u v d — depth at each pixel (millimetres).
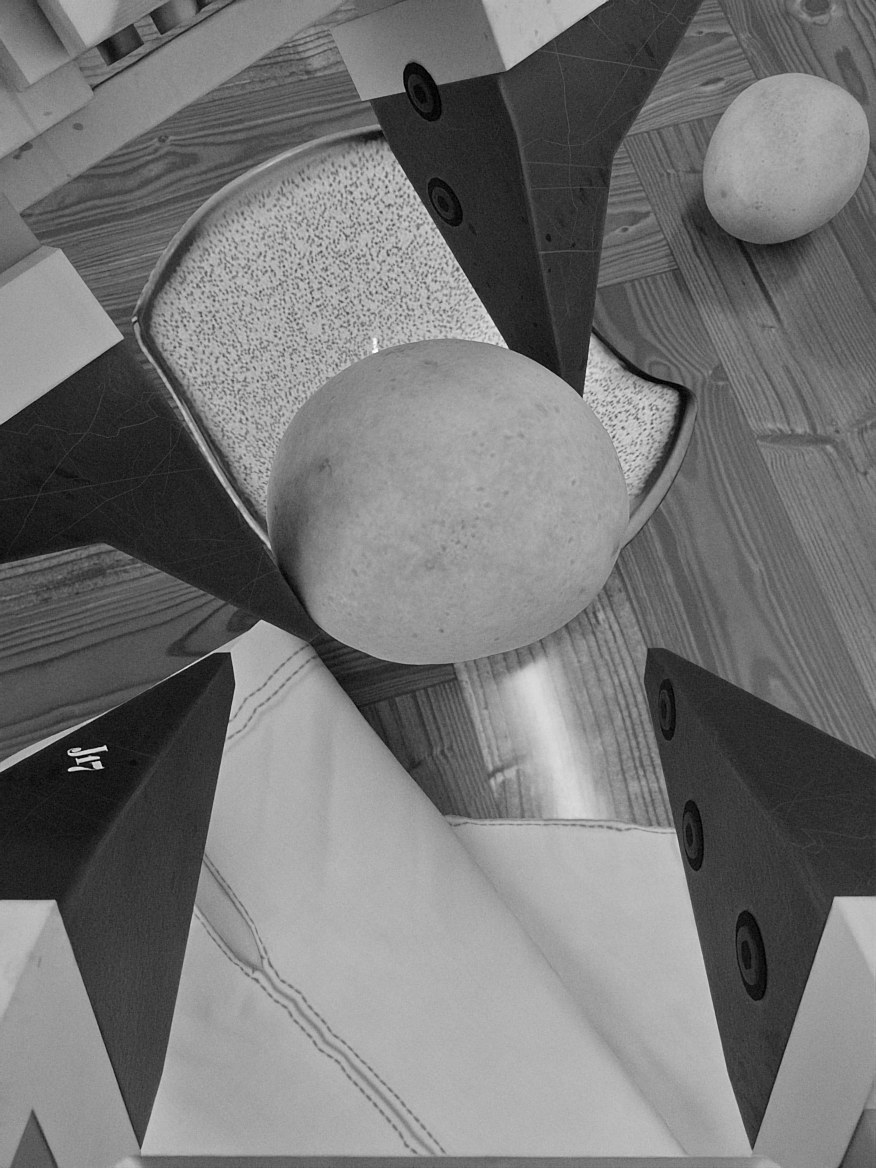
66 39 85
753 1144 88
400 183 292
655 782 284
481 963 251
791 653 296
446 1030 250
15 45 87
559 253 136
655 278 337
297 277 297
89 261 339
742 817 90
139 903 90
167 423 109
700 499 312
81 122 104
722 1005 97
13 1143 64
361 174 290
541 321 145
